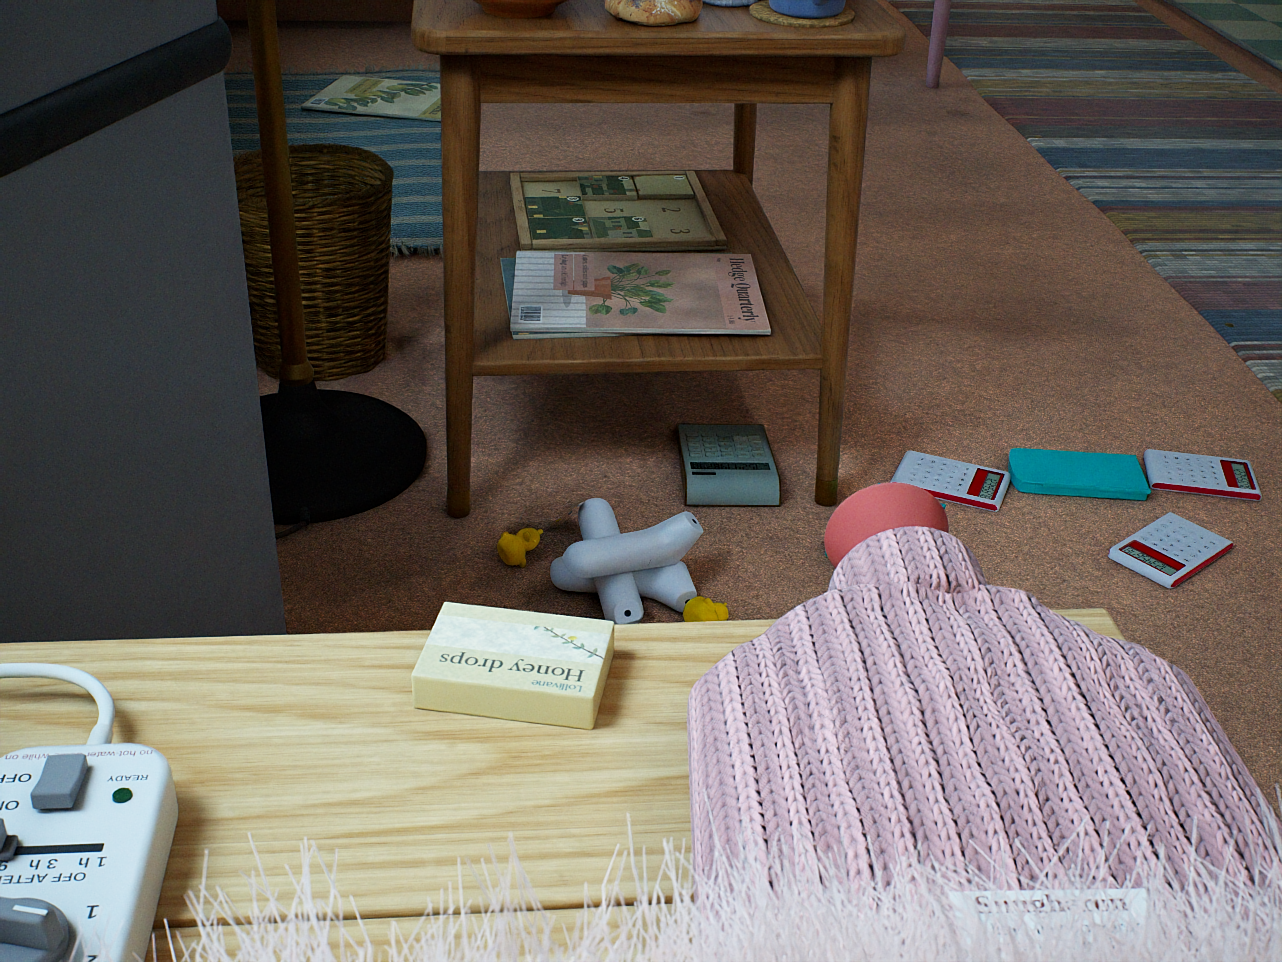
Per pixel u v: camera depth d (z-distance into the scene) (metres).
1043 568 1.541
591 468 1.682
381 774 0.594
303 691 0.637
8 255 0.750
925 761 0.512
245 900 0.535
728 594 1.481
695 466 1.650
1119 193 2.530
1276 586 1.527
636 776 0.599
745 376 1.894
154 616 0.945
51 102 0.754
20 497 0.795
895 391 1.873
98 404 0.847
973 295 2.142
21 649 0.654
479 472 1.666
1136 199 2.507
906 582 0.605
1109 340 2.028
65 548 0.842
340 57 3.090
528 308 1.595
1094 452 1.757
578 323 1.567
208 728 0.614
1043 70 3.187
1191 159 2.705
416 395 1.818
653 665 0.661
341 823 0.570
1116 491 1.656
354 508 1.574
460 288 1.454
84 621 0.872
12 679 0.636
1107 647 0.577
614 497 1.631
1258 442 1.793
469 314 1.472
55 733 0.607
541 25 1.328
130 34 0.812
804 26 1.355
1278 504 1.669
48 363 0.797
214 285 0.942
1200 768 0.520
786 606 1.467
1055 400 1.868
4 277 0.751
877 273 2.199
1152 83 3.134
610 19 1.356
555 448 1.718
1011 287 2.172
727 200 1.933
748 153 2.009
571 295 1.628
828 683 0.547
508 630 0.648
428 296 2.070
